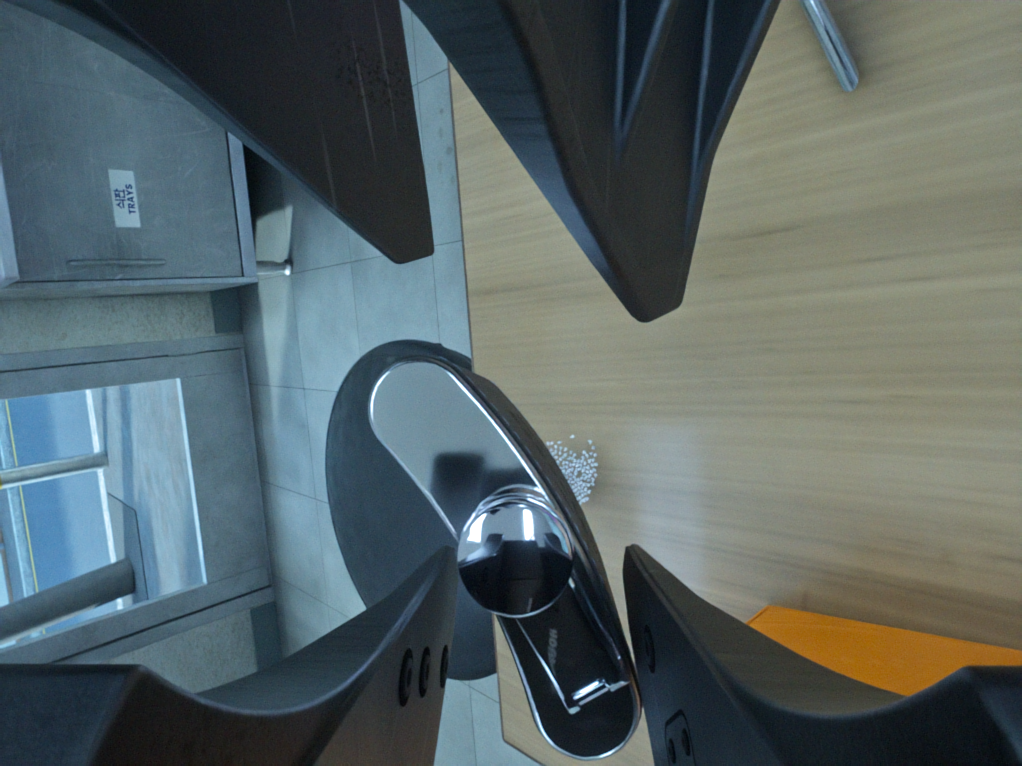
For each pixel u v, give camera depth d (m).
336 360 2.114
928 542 0.259
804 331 0.283
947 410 0.249
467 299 0.443
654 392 0.343
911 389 0.256
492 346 0.430
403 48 0.154
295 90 0.139
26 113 1.712
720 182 0.302
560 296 0.381
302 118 0.141
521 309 0.406
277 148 0.139
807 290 0.280
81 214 1.803
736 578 0.323
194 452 2.533
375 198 0.157
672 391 0.335
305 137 0.142
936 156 0.240
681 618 0.099
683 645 0.095
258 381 2.583
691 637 0.092
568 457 0.394
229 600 2.640
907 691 0.227
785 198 0.282
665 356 0.335
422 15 0.069
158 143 1.930
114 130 1.851
